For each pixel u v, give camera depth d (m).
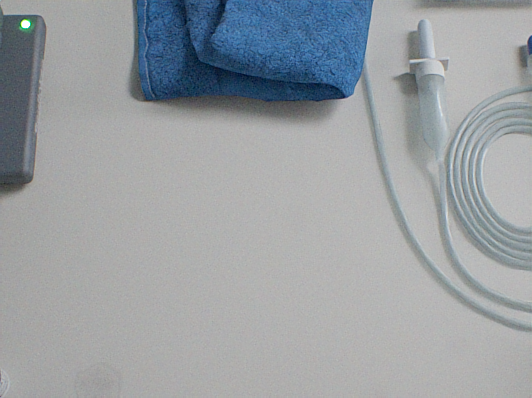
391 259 0.542
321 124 0.578
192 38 0.574
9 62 0.569
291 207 0.555
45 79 0.587
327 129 0.576
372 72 0.594
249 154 0.568
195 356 0.517
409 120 0.580
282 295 0.532
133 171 0.562
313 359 0.517
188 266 0.538
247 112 0.580
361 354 0.519
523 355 0.520
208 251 0.542
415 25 0.609
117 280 0.534
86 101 0.581
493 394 0.511
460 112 0.583
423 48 0.587
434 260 0.543
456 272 0.540
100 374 0.512
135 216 0.551
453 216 0.554
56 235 0.545
